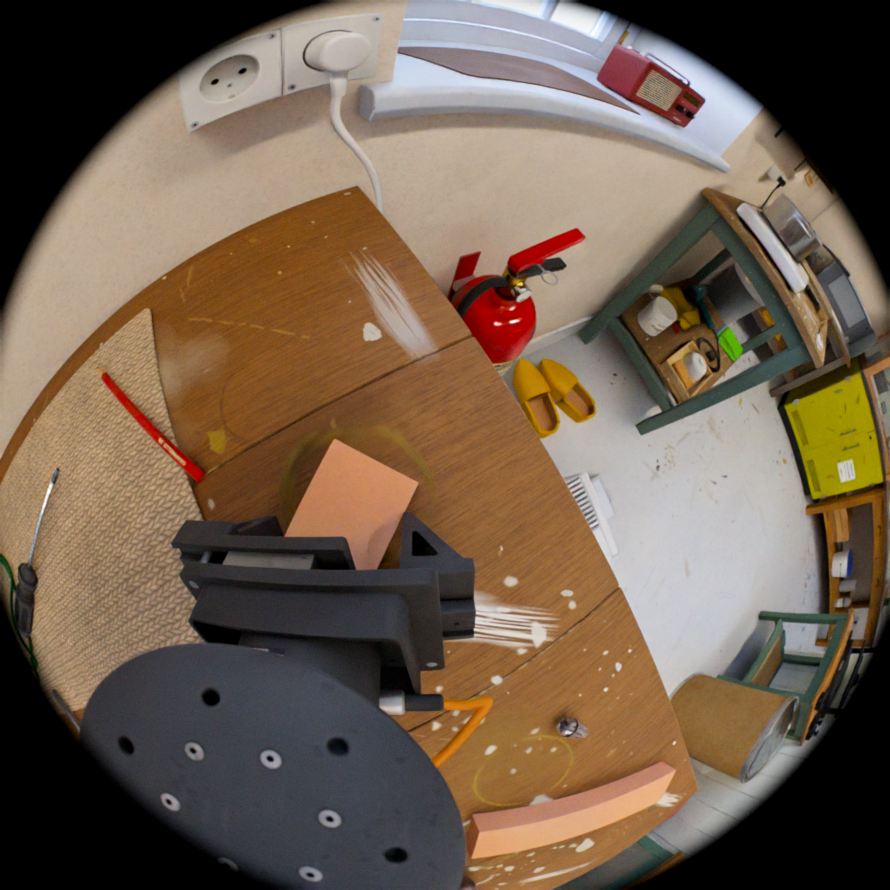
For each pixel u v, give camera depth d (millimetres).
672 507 1254
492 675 191
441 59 184
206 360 199
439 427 219
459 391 226
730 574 1260
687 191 503
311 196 245
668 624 1144
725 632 1193
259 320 212
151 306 197
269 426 199
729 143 295
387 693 107
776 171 359
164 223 162
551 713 190
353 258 235
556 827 139
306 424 204
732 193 549
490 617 199
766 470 1466
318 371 212
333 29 60
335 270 230
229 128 122
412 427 215
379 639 91
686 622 1162
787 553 1403
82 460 157
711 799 563
